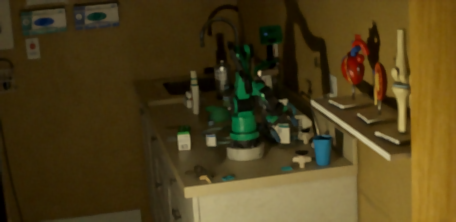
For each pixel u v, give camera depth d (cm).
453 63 180.6
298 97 358.8
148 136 438.9
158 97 423.3
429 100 195.3
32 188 470.5
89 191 477.7
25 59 453.7
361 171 292.9
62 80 460.5
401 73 217.4
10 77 452.6
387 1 251.4
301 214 296.2
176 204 339.8
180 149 327.8
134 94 470.6
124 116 472.2
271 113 280.6
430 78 193.3
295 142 327.4
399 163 256.6
